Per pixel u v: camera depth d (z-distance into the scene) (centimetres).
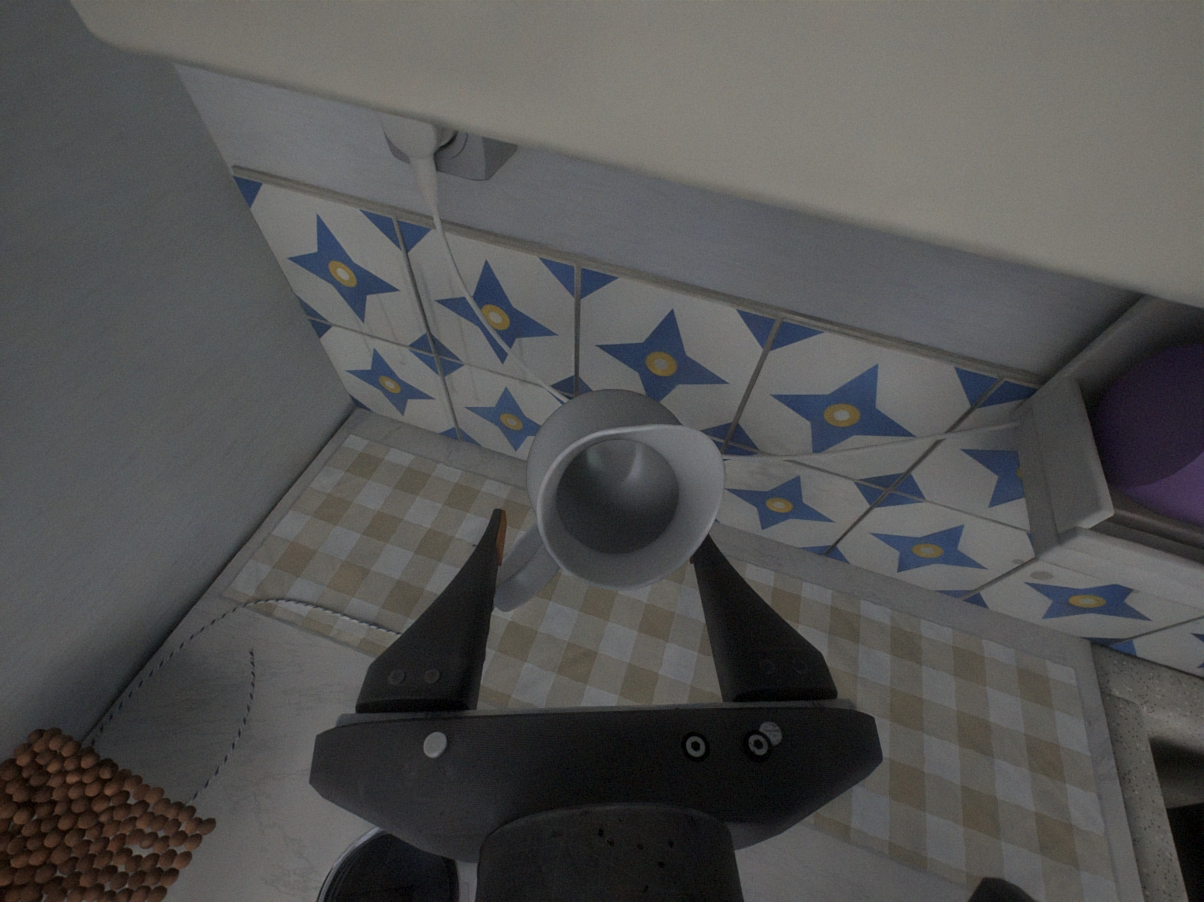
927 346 36.3
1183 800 67.7
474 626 15.8
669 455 19.0
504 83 6.5
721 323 39.1
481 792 11.8
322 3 6.5
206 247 44.3
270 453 58.2
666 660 52.8
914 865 44.6
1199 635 50.0
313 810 43.9
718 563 18.2
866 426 42.6
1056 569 48.9
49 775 36.2
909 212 6.2
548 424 22.9
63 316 36.2
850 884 43.6
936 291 33.2
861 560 58.6
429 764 12.2
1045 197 5.7
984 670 54.5
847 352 37.6
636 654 53.0
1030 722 51.8
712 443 17.6
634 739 12.8
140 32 7.6
